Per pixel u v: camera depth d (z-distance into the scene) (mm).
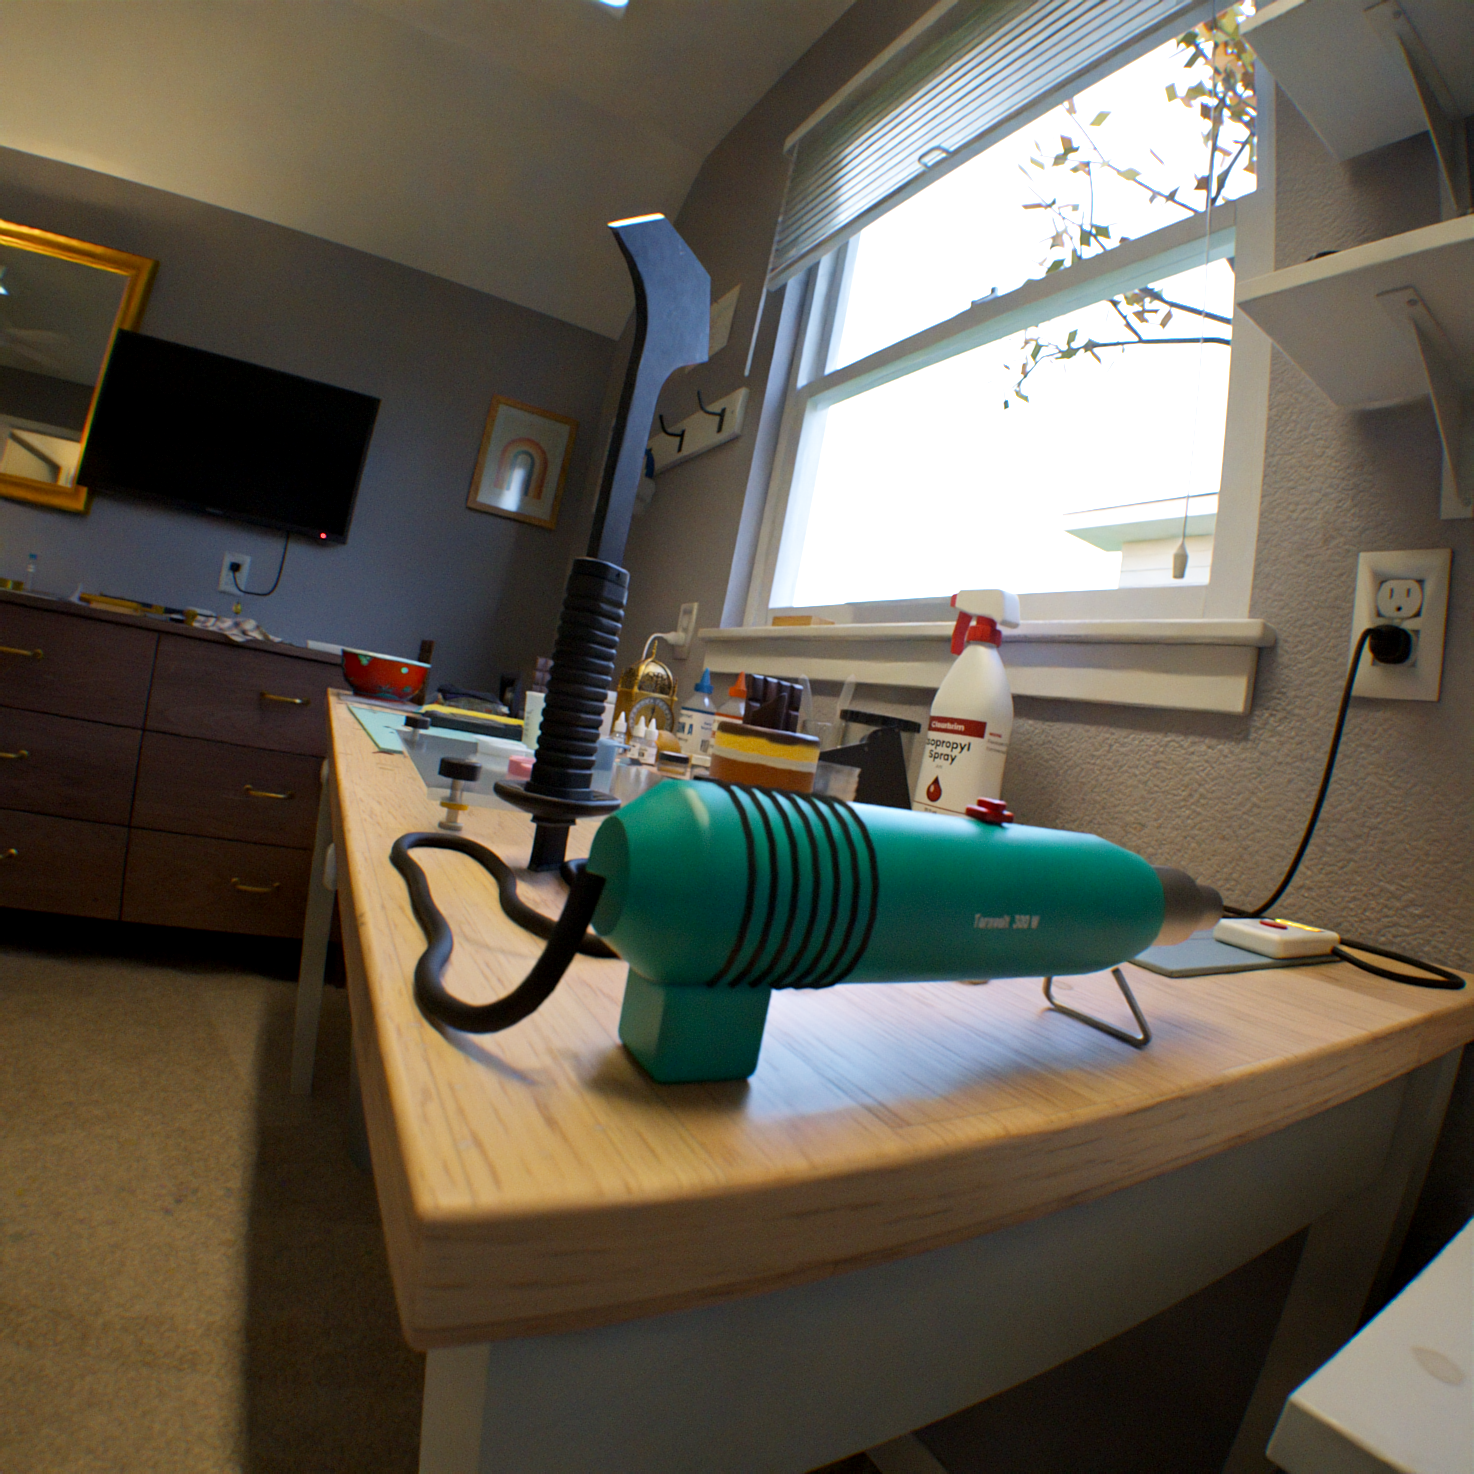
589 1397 135
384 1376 783
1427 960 478
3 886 1430
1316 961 409
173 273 1858
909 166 1139
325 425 2054
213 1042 1436
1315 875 561
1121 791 731
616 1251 114
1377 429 560
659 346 336
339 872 317
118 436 1790
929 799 795
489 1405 125
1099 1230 245
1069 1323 244
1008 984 280
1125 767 731
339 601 2178
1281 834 591
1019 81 941
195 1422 639
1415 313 431
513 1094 138
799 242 1456
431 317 2226
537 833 322
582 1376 134
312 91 1752
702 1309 146
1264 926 411
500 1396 126
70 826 1498
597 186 2138
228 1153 1112
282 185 1905
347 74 1747
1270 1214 323
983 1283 216
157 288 1843
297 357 2053
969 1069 192
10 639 1413
